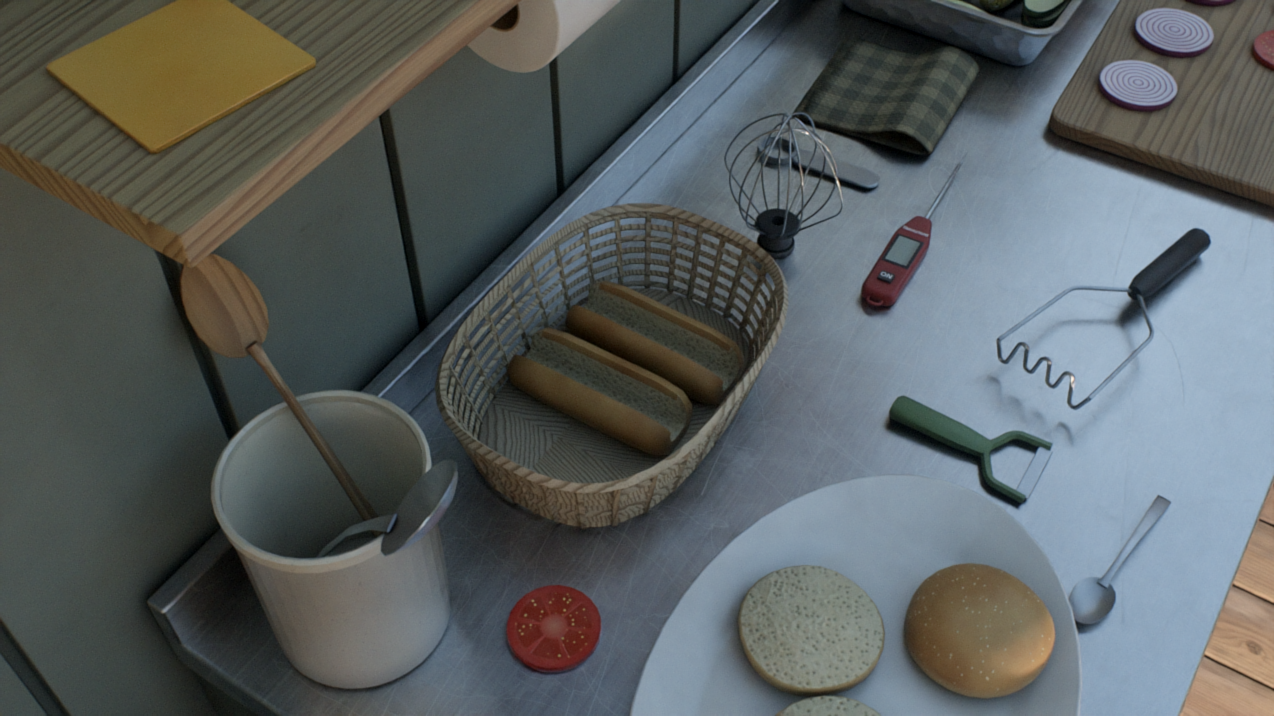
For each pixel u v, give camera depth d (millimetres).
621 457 1040
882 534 979
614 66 1177
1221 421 1062
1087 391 1084
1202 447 1045
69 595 843
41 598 821
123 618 901
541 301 1105
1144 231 1211
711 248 1201
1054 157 1282
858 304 1153
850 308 1150
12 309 704
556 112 1131
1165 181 1257
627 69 1201
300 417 854
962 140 1300
